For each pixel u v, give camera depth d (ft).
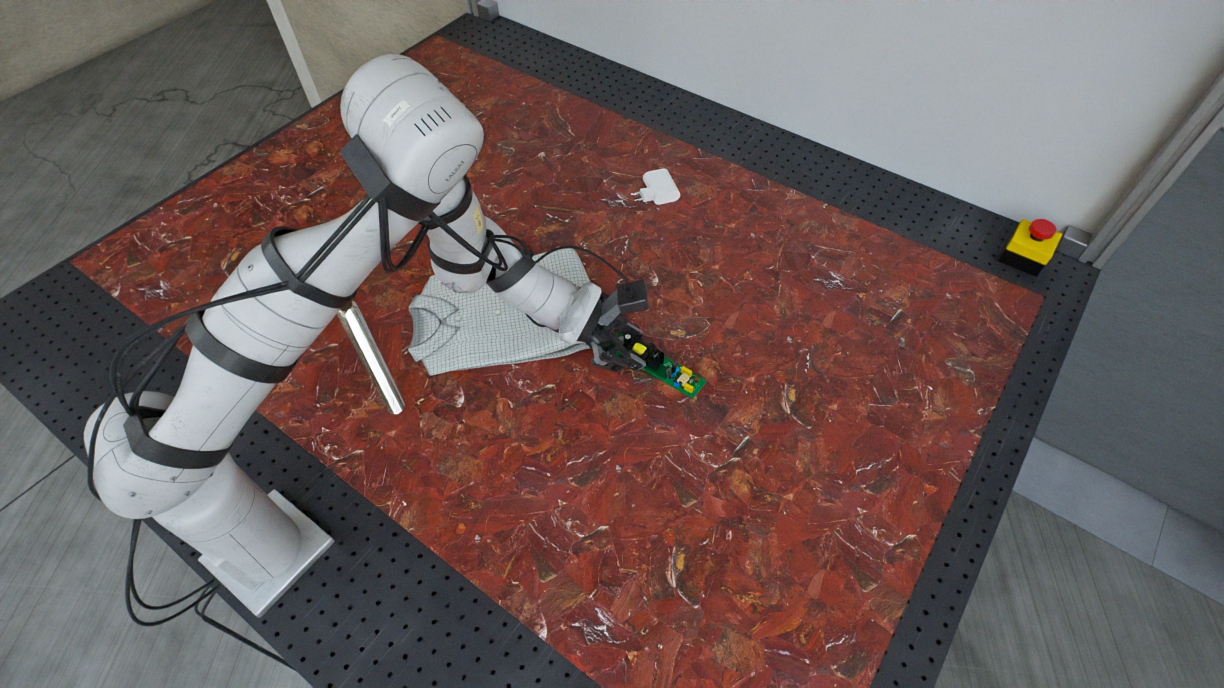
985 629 5.431
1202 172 4.212
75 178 8.703
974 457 3.295
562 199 4.391
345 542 3.062
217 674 5.267
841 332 3.742
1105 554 5.783
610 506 3.152
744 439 3.354
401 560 3.012
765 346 3.689
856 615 2.861
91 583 5.685
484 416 3.439
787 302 3.871
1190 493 5.794
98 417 1.987
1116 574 5.684
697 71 4.928
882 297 3.889
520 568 2.984
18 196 8.505
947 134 4.146
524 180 4.502
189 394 2.017
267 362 2.043
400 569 2.989
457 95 5.069
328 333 3.757
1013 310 3.828
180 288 3.956
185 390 2.016
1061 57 3.527
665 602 2.896
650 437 3.363
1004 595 5.586
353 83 1.860
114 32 10.381
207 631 5.453
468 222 2.503
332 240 1.876
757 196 4.398
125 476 2.055
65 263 4.082
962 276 3.980
